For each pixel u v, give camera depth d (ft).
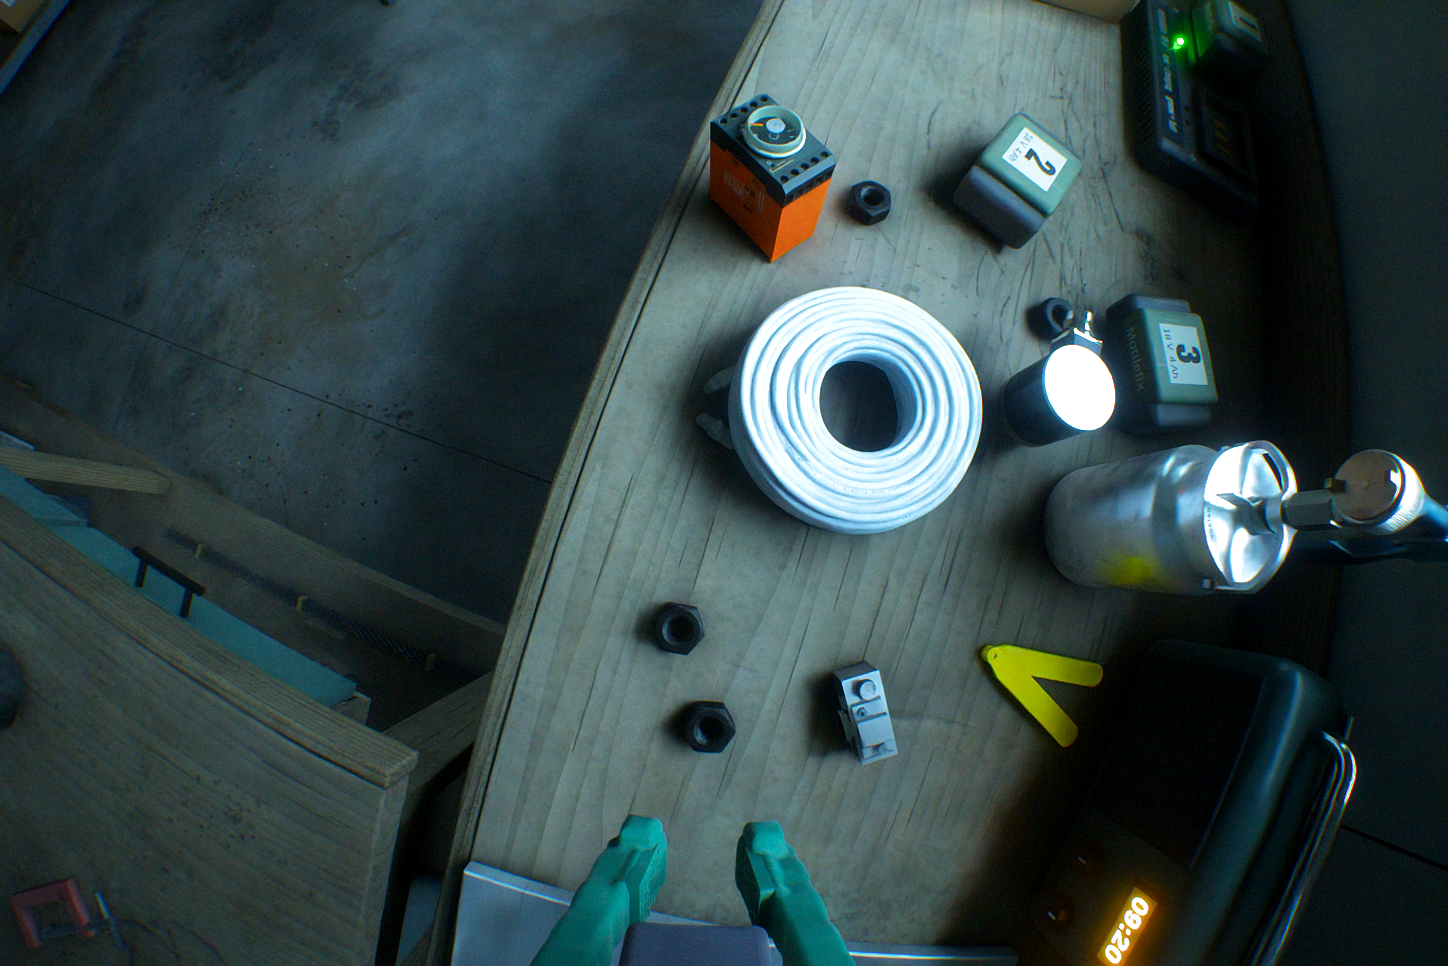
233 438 3.920
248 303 4.087
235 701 1.095
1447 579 0.758
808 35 1.459
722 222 1.343
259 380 4.005
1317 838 0.635
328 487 3.939
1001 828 1.184
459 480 4.028
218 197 4.207
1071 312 1.088
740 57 1.432
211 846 1.022
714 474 1.257
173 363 3.955
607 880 0.518
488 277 4.259
